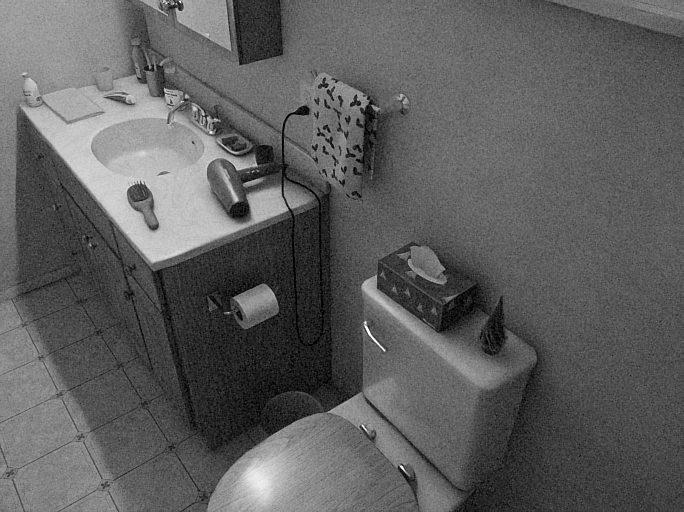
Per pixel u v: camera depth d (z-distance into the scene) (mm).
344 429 1547
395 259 1387
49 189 2497
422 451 1520
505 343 1256
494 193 1232
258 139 1949
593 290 1123
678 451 1107
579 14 941
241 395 1970
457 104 1221
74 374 2284
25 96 2181
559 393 1302
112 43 2365
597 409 1230
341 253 1840
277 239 1719
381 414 1644
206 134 2037
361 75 1434
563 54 989
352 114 1368
